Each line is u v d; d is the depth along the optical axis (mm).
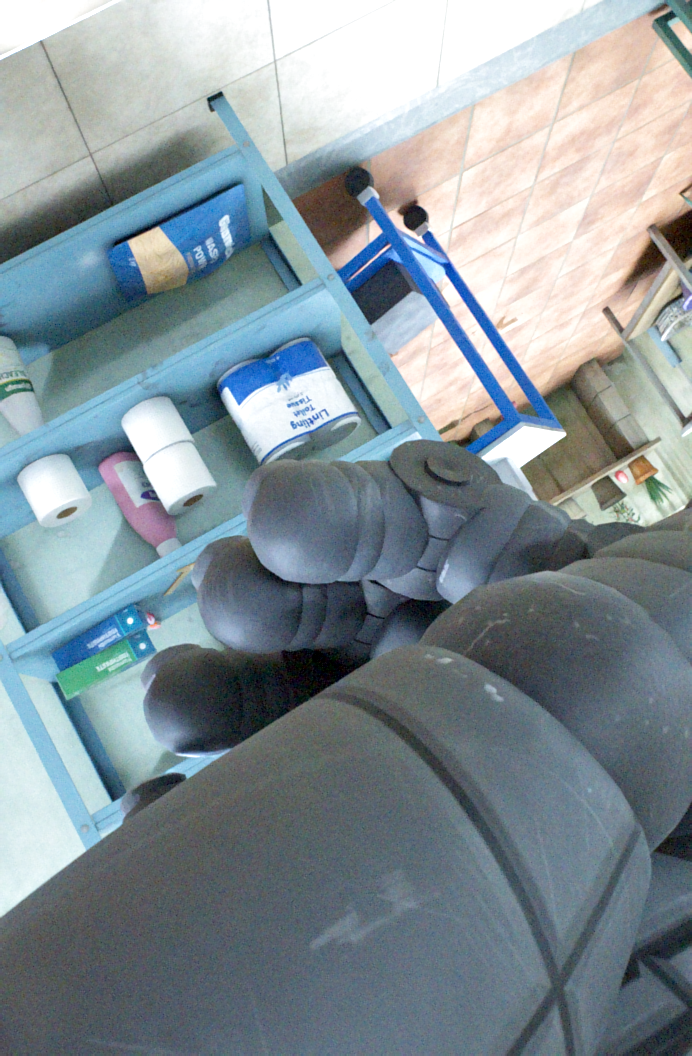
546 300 4107
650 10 2465
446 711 50
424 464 97
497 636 56
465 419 5167
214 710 102
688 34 2689
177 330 2145
